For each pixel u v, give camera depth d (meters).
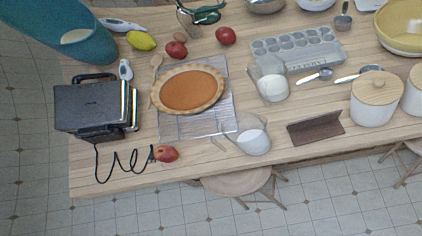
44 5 1.040
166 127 0.959
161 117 0.973
